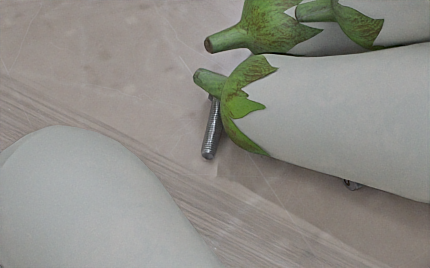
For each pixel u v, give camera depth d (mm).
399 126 489
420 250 534
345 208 550
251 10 576
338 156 514
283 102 525
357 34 523
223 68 606
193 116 586
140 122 585
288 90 525
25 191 470
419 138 485
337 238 539
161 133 580
